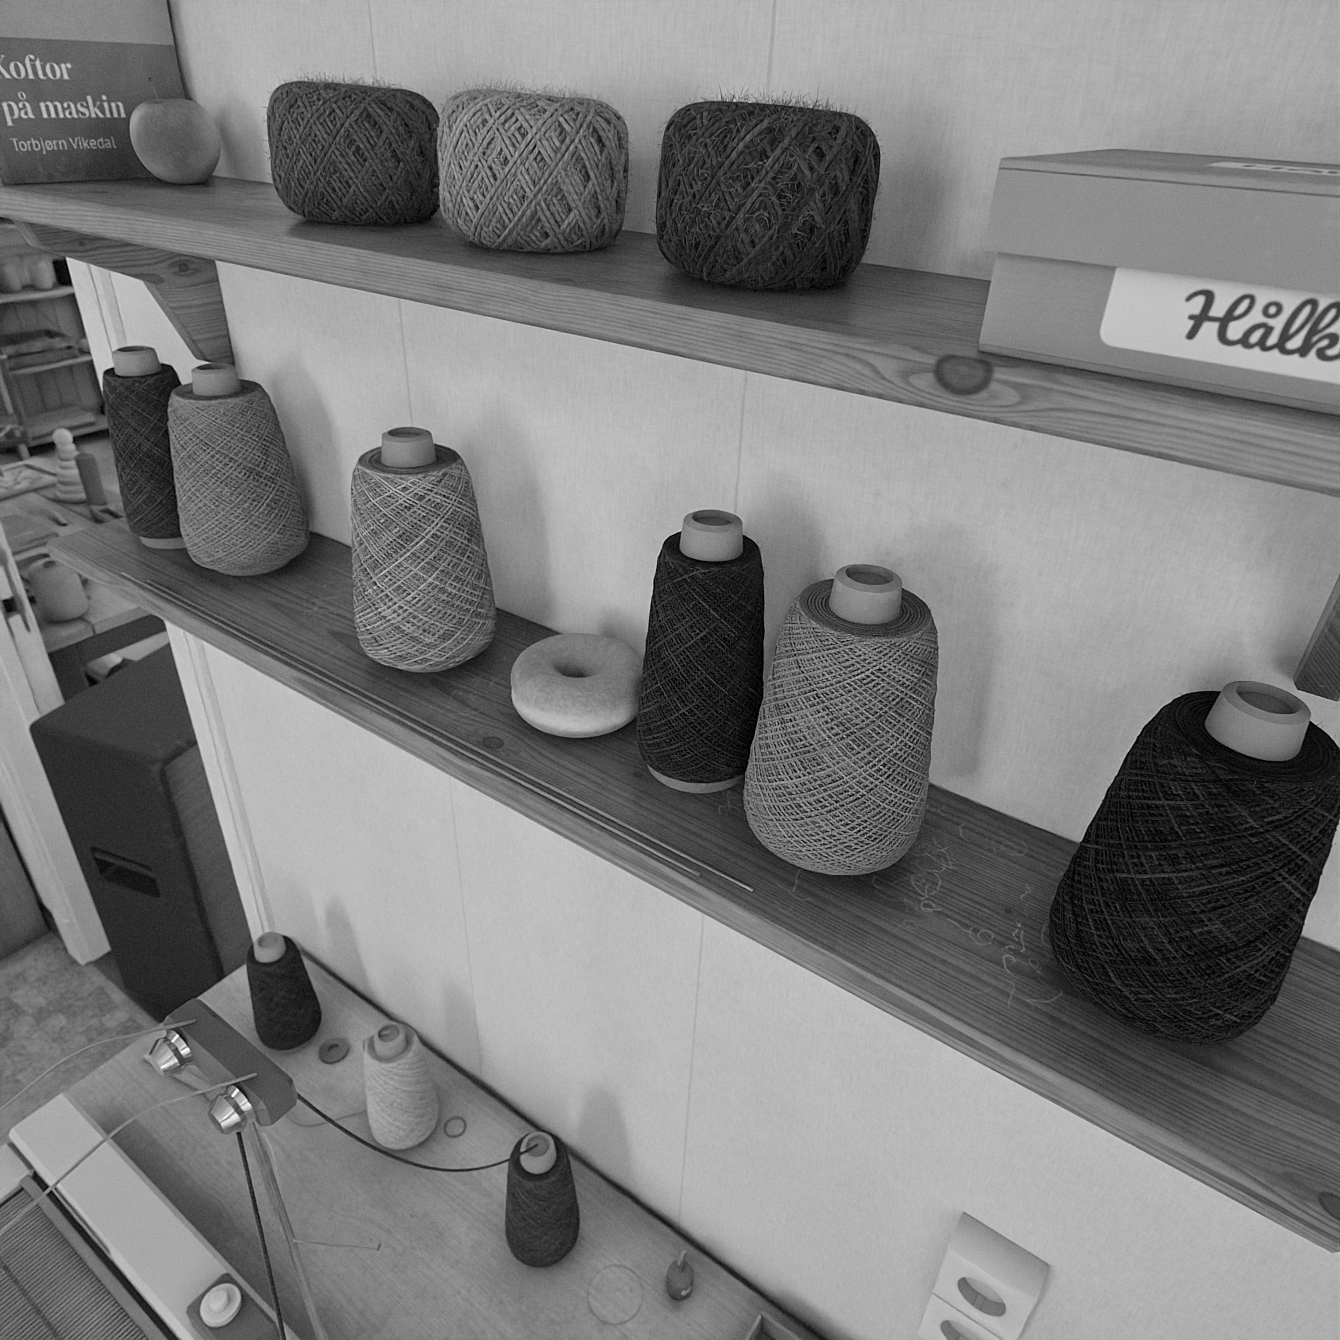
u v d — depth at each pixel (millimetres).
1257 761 385
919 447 523
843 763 482
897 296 417
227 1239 1021
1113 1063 436
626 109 541
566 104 452
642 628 706
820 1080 805
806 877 533
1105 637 506
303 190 533
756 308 382
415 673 699
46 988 2151
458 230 486
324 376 802
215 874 1903
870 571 487
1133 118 405
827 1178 858
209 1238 1021
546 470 696
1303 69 367
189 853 1780
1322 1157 400
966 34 428
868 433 537
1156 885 407
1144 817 407
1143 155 358
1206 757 385
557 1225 970
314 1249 1016
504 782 596
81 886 2131
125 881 1905
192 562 841
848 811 495
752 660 555
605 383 631
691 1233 1052
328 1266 1002
